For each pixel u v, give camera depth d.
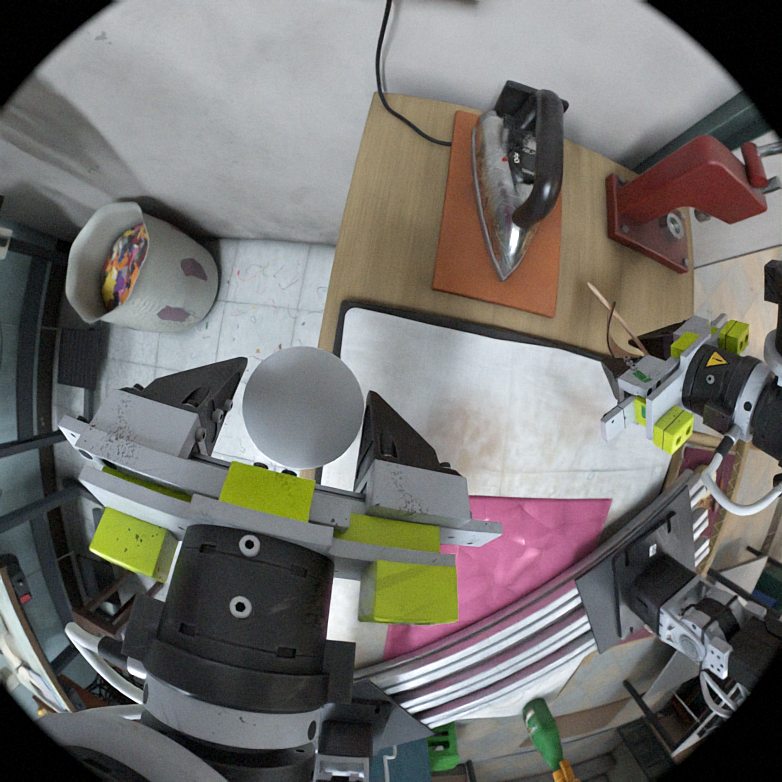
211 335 1.149
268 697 0.055
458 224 0.341
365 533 0.113
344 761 0.271
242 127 0.451
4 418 0.853
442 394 0.355
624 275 0.357
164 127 0.416
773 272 0.084
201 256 0.949
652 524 0.326
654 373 0.190
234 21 0.205
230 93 0.352
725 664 0.131
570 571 0.370
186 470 0.096
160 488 0.096
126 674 1.354
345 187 0.682
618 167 0.340
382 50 0.270
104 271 0.822
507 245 0.308
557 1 0.137
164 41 0.209
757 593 1.201
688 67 0.131
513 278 0.347
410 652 0.387
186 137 0.462
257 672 0.058
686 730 1.051
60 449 1.191
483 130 0.293
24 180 0.446
